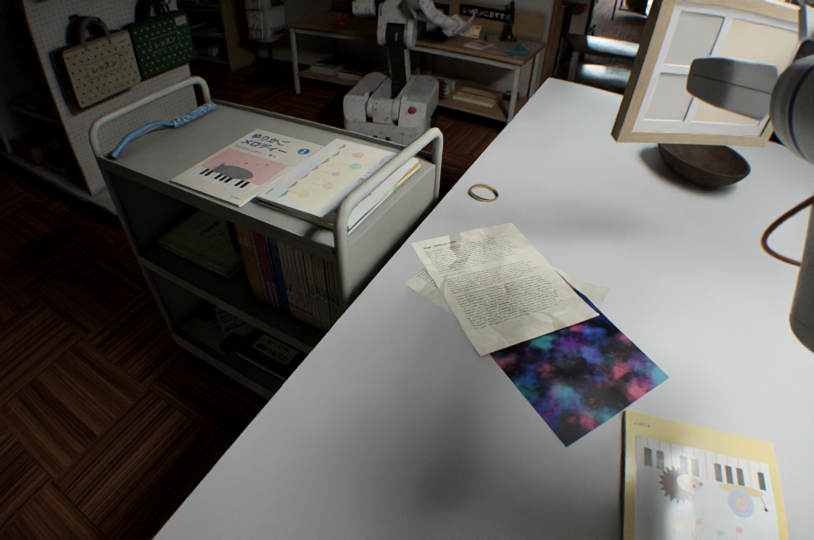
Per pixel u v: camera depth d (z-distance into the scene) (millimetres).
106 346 1689
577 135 1230
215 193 951
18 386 1513
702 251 855
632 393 605
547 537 463
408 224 1051
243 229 1036
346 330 682
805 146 304
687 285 777
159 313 1835
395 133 2700
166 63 2228
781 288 778
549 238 866
